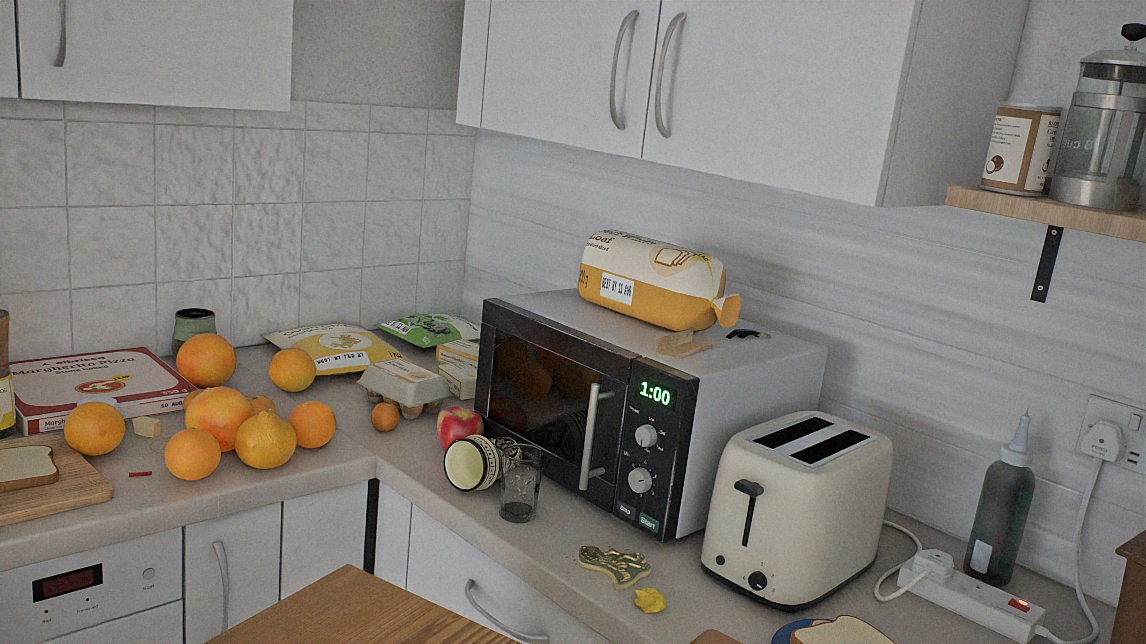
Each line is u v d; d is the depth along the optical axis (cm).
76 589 125.2
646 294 145.7
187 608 137.6
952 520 146.8
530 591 129.7
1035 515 137.5
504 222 217.7
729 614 118.0
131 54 136.9
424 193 216.5
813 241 159.4
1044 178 117.9
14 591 119.8
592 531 135.1
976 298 140.4
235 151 183.3
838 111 119.1
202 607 139.2
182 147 176.1
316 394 174.5
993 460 141.1
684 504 131.6
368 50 198.0
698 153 135.9
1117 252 126.0
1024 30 132.3
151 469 138.4
